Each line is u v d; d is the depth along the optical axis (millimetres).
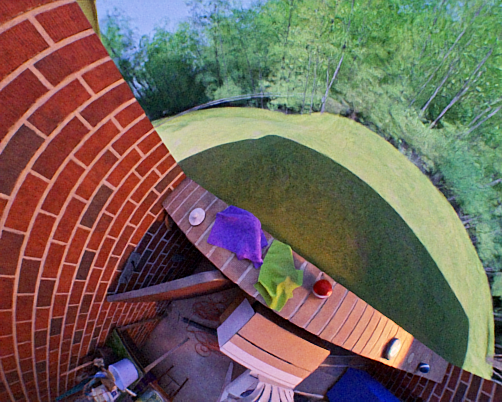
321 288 295
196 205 475
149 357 703
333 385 553
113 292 343
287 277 340
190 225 445
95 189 164
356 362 650
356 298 317
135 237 426
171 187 504
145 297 354
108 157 159
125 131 162
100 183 174
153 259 611
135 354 311
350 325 282
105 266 282
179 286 331
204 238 423
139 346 689
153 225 512
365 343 236
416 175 2881
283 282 335
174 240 730
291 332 425
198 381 654
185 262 987
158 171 387
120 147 179
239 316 503
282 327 438
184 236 808
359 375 438
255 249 372
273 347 386
